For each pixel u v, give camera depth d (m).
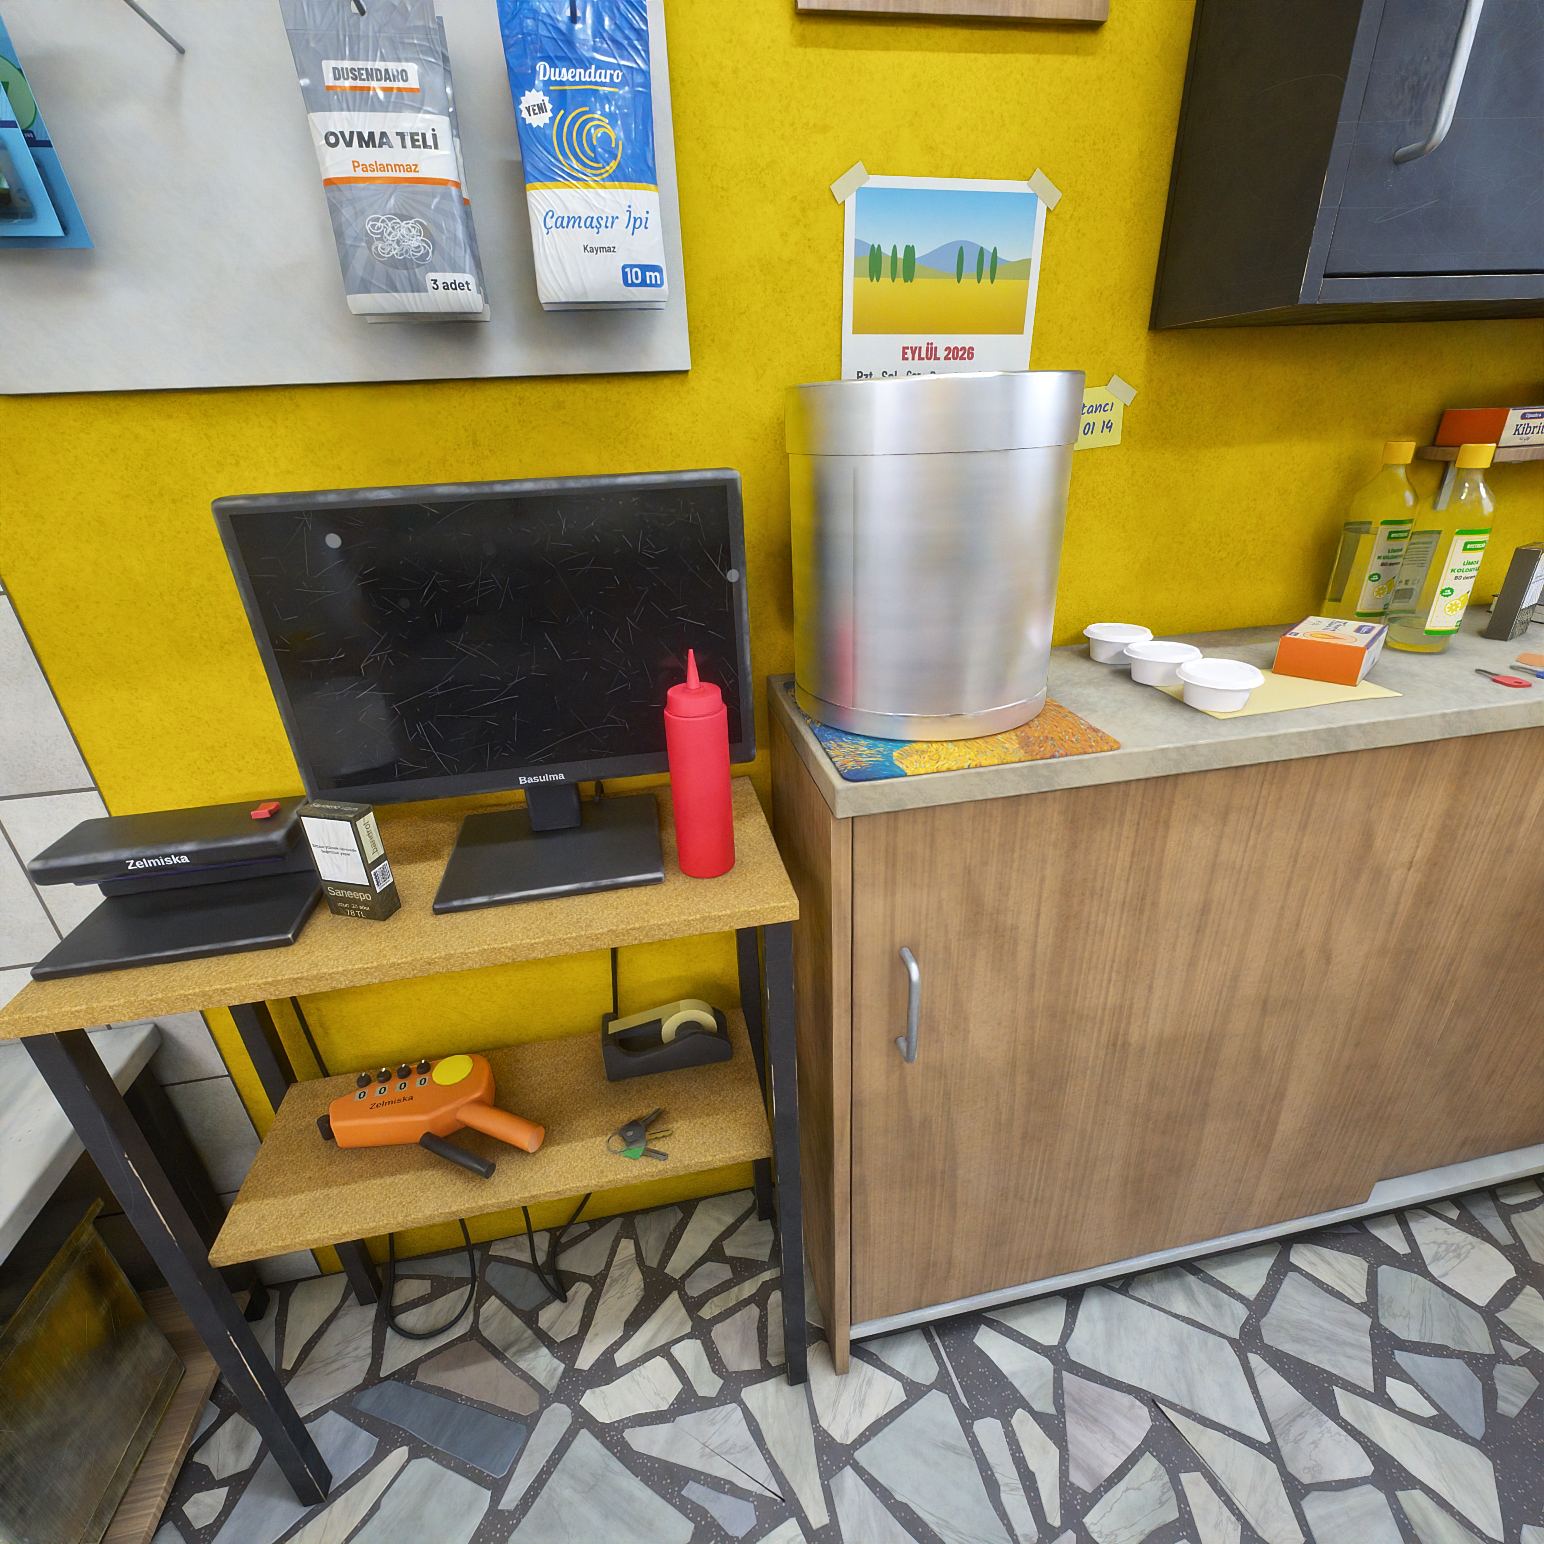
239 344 0.646
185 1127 0.967
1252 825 0.727
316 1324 1.056
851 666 0.659
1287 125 0.610
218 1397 0.982
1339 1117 0.958
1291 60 0.600
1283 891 0.772
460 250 0.577
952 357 0.767
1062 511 0.633
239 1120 0.978
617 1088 0.885
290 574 0.587
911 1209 0.869
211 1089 0.951
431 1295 1.086
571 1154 0.807
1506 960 0.927
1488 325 0.863
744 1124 0.833
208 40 0.568
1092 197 0.734
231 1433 0.945
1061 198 0.729
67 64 0.559
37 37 0.551
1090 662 0.859
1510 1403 0.919
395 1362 1.009
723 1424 0.932
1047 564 0.634
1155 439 0.843
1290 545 0.930
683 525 0.627
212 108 0.584
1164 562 0.907
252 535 0.571
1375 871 0.786
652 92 0.629
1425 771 0.742
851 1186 0.833
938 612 0.613
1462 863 0.807
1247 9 0.633
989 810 0.662
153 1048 0.889
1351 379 0.858
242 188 0.606
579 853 0.716
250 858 0.628
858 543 0.612
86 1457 0.796
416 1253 1.138
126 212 0.598
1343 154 0.580
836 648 0.664
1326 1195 1.028
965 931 0.713
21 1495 0.722
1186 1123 0.902
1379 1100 0.959
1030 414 0.561
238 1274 1.023
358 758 0.654
